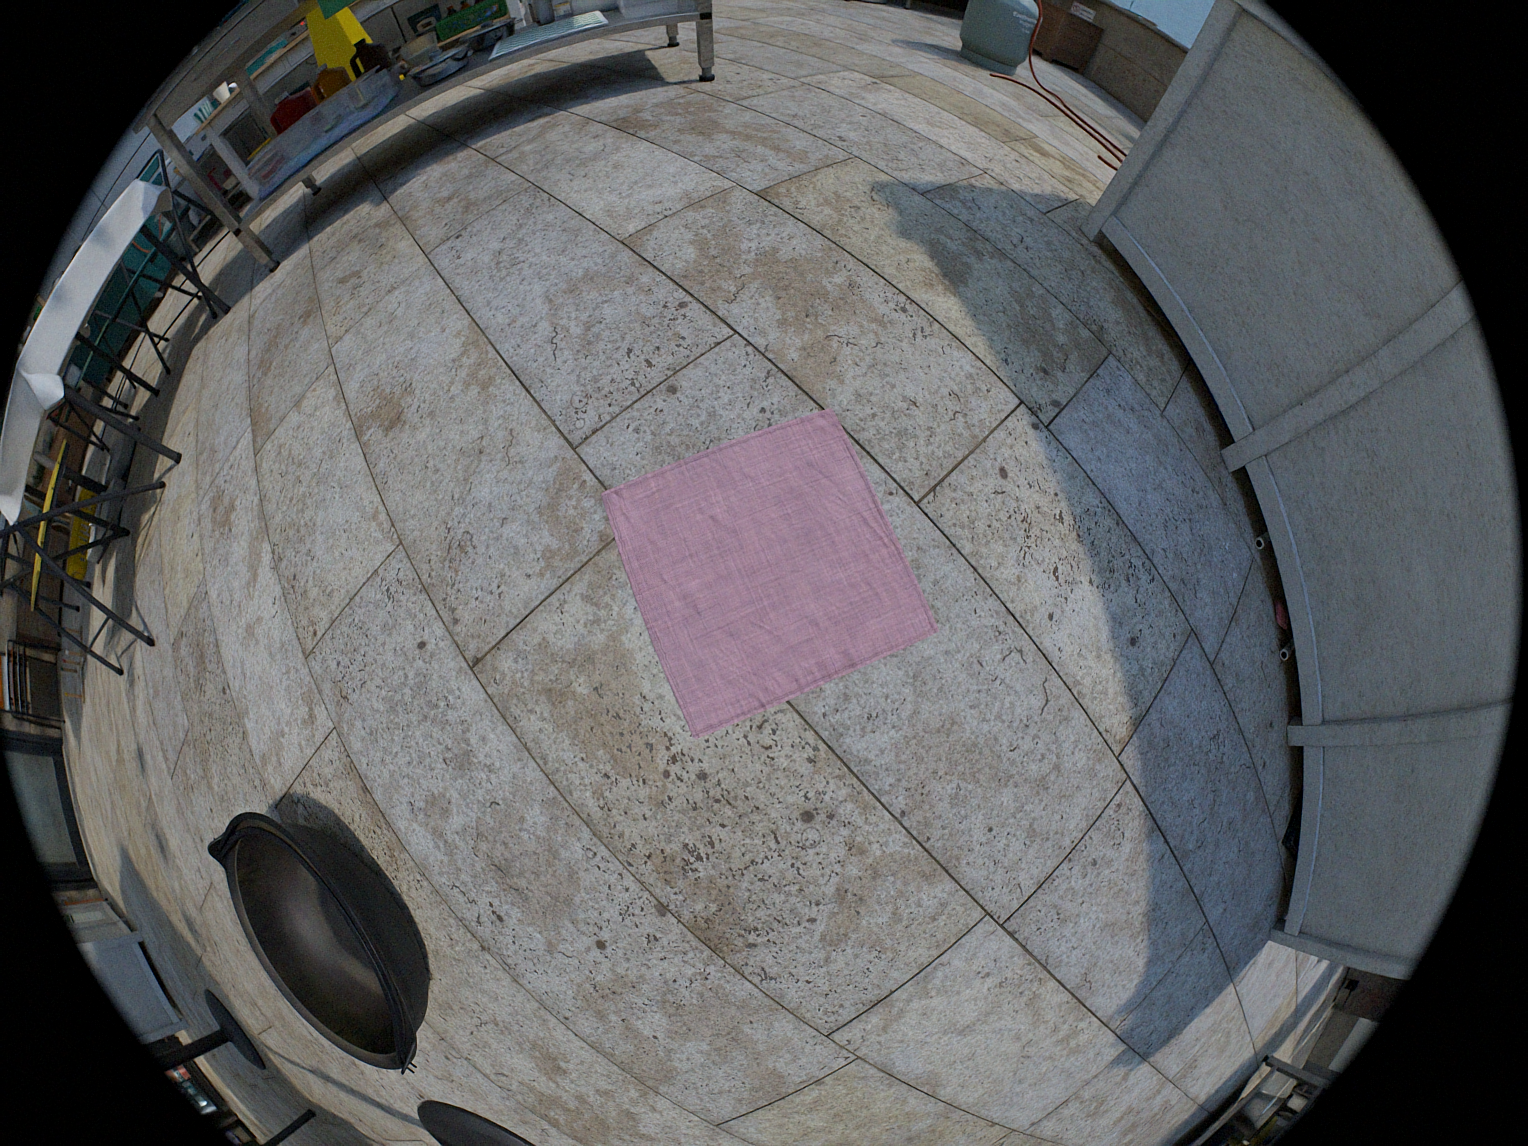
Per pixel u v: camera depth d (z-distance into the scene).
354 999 0.332
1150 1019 0.365
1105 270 0.657
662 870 0.454
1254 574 0.534
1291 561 0.456
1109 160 0.810
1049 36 0.960
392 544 0.522
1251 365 0.444
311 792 0.446
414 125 0.830
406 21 0.683
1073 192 0.722
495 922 0.429
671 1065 0.390
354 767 0.462
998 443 0.559
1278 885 0.399
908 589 0.518
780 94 0.762
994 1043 0.389
